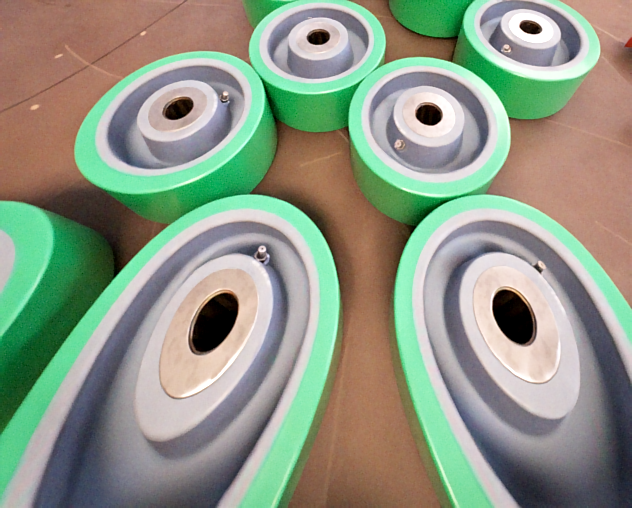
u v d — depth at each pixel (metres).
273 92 0.506
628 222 0.490
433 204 0.410
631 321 0.336
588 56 0.540
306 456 0.335
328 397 0.358
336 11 0.603
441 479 0.283
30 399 0.313
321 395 0.301
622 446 0.326
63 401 0.309
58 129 0.560
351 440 0.365
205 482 0.315
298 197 0.496
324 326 0.319
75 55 0.655
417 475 0.359
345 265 0.443
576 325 0.365
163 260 0.352
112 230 0.469
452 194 0.397
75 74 0.628
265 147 0.486
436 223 0.375
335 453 0.362
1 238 0.373
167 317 0.322
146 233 0.465
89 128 0.441
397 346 0.319
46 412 0.308
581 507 0.318
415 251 0.358
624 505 0.315
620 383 0.328
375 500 0.353
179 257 0.367
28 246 0.367
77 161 0.415
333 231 0.468
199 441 0.310
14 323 0.340
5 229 0.377
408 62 0.522
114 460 0.325
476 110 0.496
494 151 0.432
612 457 0.329
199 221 0.372
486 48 0.545
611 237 0.477
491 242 0.406
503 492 0.283
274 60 0.573
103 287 0.416
